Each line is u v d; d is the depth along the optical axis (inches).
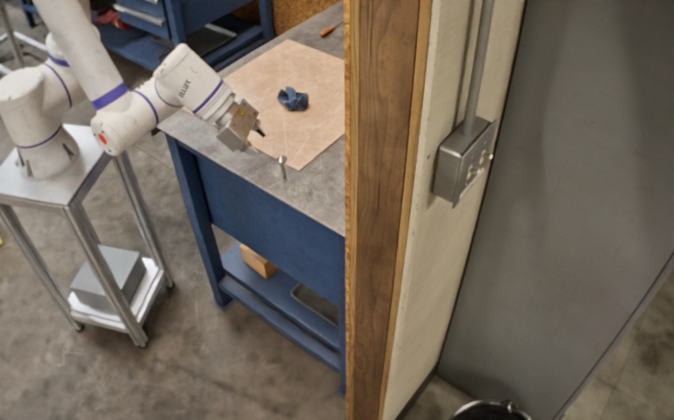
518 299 53.73
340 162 52.69
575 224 43.43
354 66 30.91
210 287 85.63
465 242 51.46
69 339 78.46
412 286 42.77
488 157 34.66
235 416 70.53
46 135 54.98
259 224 62.59
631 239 40.36
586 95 36.00
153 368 75.46
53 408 70.18
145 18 104.47
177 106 47.02
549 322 52.65
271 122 57.08
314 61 65.43
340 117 57.44
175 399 72.12
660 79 31.49
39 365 74.99
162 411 70.78
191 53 44.01
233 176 55.32
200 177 65.40
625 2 30.10
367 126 33.26
